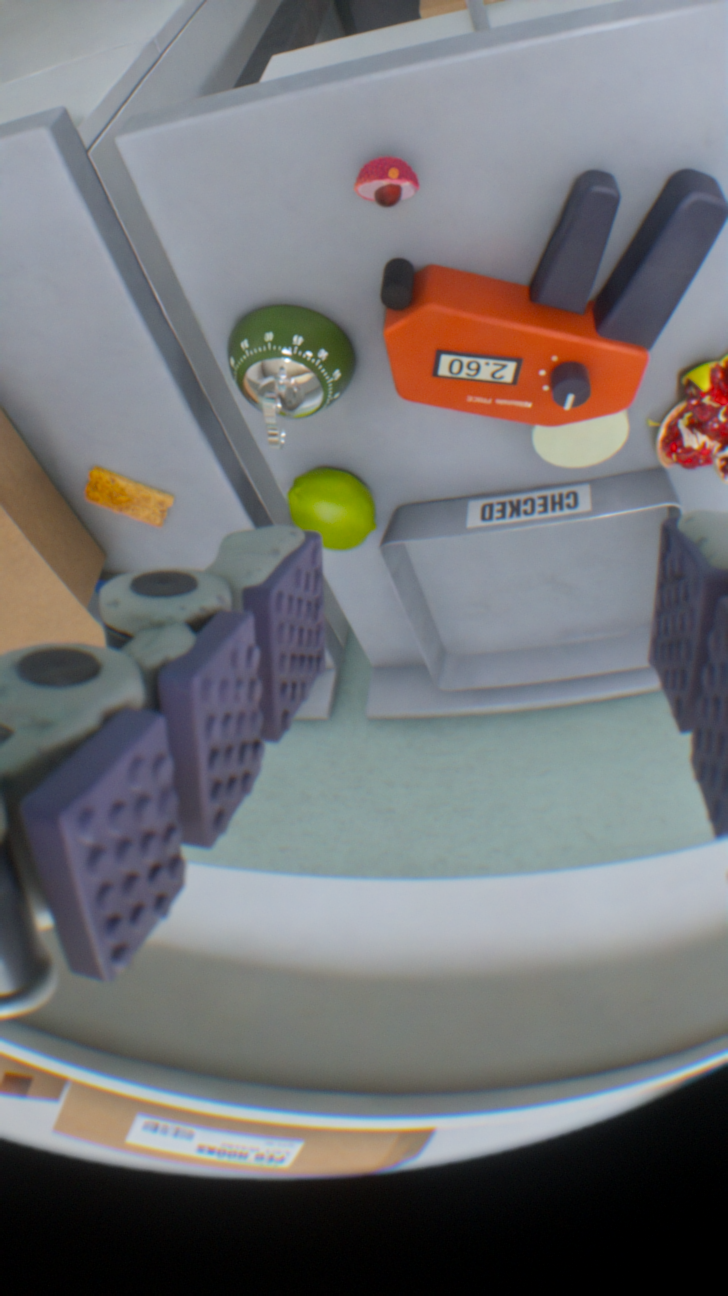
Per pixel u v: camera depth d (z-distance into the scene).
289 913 0.586
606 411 0.503
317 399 0.546
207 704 0.067
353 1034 0.430
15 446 0.682
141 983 0.526
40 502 0.695
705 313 0.503
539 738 0.685
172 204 0.536
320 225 0.523
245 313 0.572
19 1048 0.300
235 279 0.558
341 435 0.617
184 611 0.081
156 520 0.713
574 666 0.696
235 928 0.581
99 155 0.582
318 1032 0.440
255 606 0.089
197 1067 0.408
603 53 0.431
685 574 0.084
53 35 0.861
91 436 0.675
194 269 0.560
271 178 0.513
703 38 0.413
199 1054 0.427
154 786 0.056
